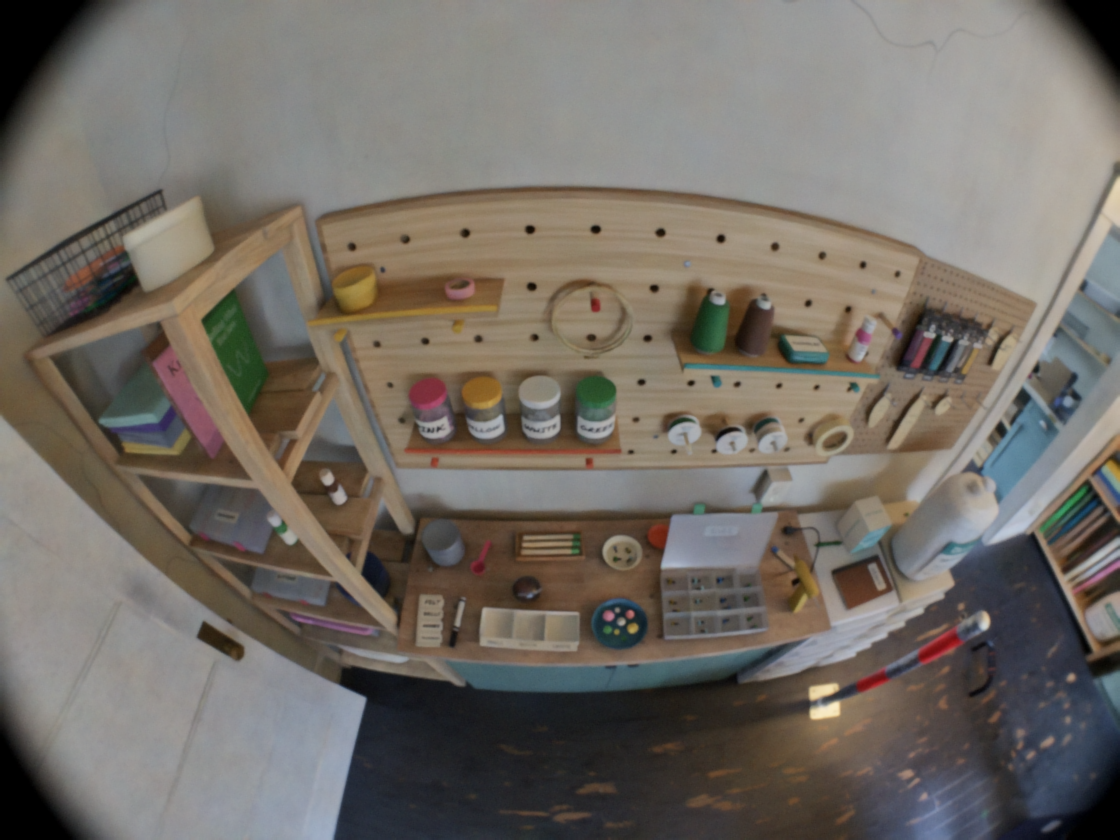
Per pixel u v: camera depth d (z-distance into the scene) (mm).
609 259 638
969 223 530
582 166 560
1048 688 1007
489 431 781
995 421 946
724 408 870
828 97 431
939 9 253
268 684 837
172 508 730
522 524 1155
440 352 758
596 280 665
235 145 439
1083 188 366
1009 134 362
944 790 869
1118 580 1039
